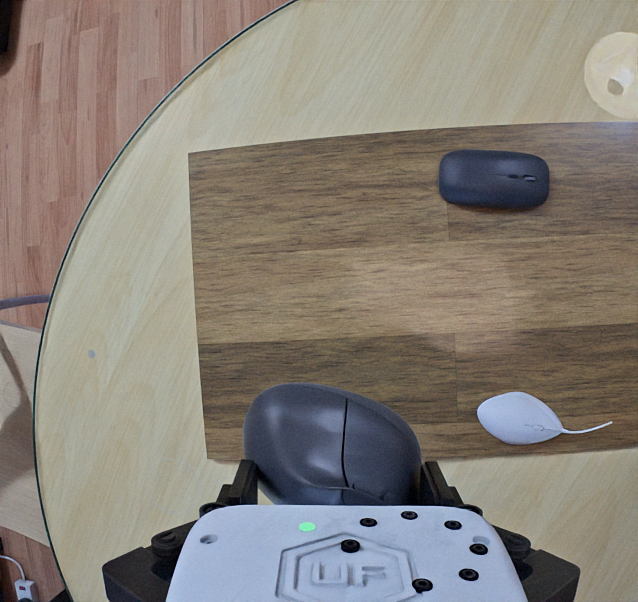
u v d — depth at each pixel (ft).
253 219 1.840
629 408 1.691
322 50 1.813
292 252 1.826
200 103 1.880
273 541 0.508
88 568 2.026
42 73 4.622
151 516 1.972
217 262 1.863
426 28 1.761
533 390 1.734
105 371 1.972
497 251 1.733
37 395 2.021
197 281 1.876
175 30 4.422
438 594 0.426
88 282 1.967
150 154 1.914
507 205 1.684
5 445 3.161
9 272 4.737
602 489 1.740
